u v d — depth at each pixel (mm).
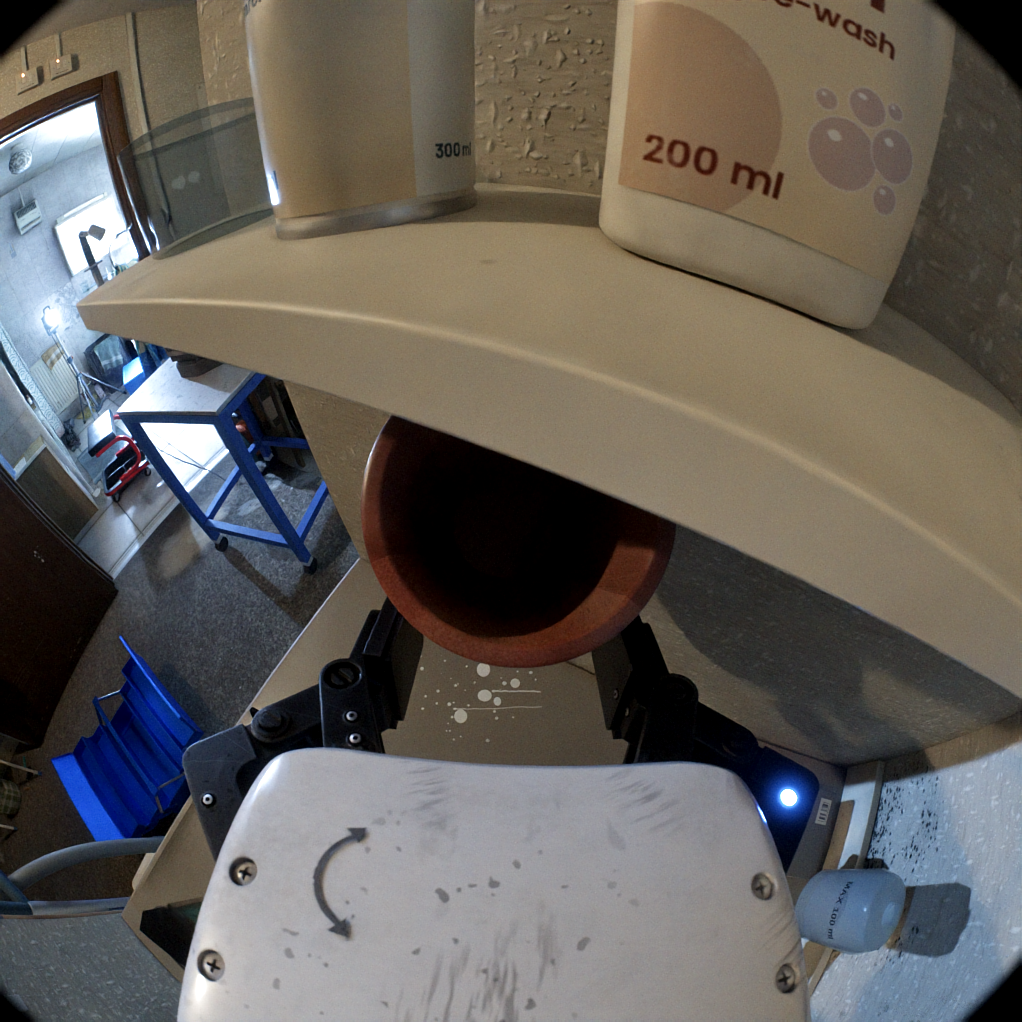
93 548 1547
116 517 1679
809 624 214
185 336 66
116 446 2055
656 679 100
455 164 70
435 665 440
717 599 246
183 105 669
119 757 858
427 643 455
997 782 105
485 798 58
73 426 2280
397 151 60
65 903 167
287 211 69
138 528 1638
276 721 80
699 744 81
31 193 900
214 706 1166
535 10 58
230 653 1296
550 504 187
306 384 58
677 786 59
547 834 51
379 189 66
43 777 780
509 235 64
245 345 58
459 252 57
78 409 2426
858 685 225
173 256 98
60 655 1054
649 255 56
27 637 874
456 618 107
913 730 218
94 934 120
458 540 185
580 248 60
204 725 1117
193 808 307
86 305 90
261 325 52
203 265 74
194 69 568
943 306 66
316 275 53
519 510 187
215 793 61
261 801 51
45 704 937
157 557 1535
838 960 135
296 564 1542
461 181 75
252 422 1611
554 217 77
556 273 50
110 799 752
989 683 133
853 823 258
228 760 70
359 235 69
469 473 180
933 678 170
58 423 2056
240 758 71
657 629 309
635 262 57
